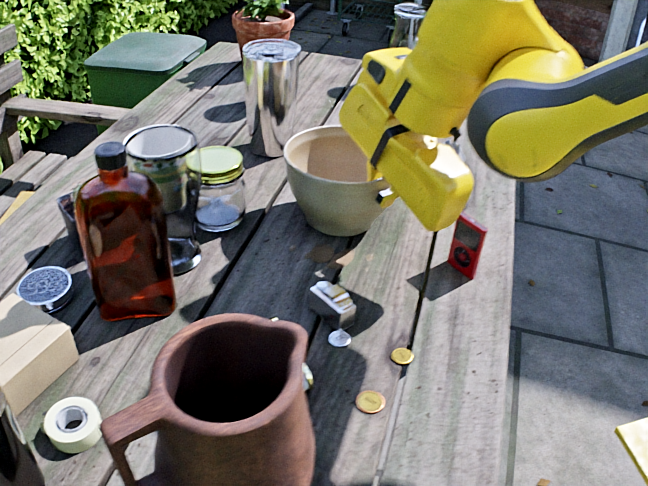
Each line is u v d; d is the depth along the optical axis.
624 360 1.719
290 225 0.843
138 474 0.535
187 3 3.371
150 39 1.756
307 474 0.460
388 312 0.723
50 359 0.589
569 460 1.443
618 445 1.482
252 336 0.450
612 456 1.455
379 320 0.712
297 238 0.821
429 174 0.647
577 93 0.459
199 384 0.481
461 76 0.566
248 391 0.507
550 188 2.436
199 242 0.800
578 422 1.536
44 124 2.502
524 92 0.479
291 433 0.416
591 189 2.472
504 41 0.536
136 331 0.671
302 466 0.448
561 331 1.797
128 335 0.665
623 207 2.388
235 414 0.532
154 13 3.028
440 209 0.660
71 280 0.702
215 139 1.018
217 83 1.219
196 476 0.410
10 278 0.721
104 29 2.643
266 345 0.453
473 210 0.906
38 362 0.573
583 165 2.636
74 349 0.619
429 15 0.552
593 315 1.863
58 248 0.772
